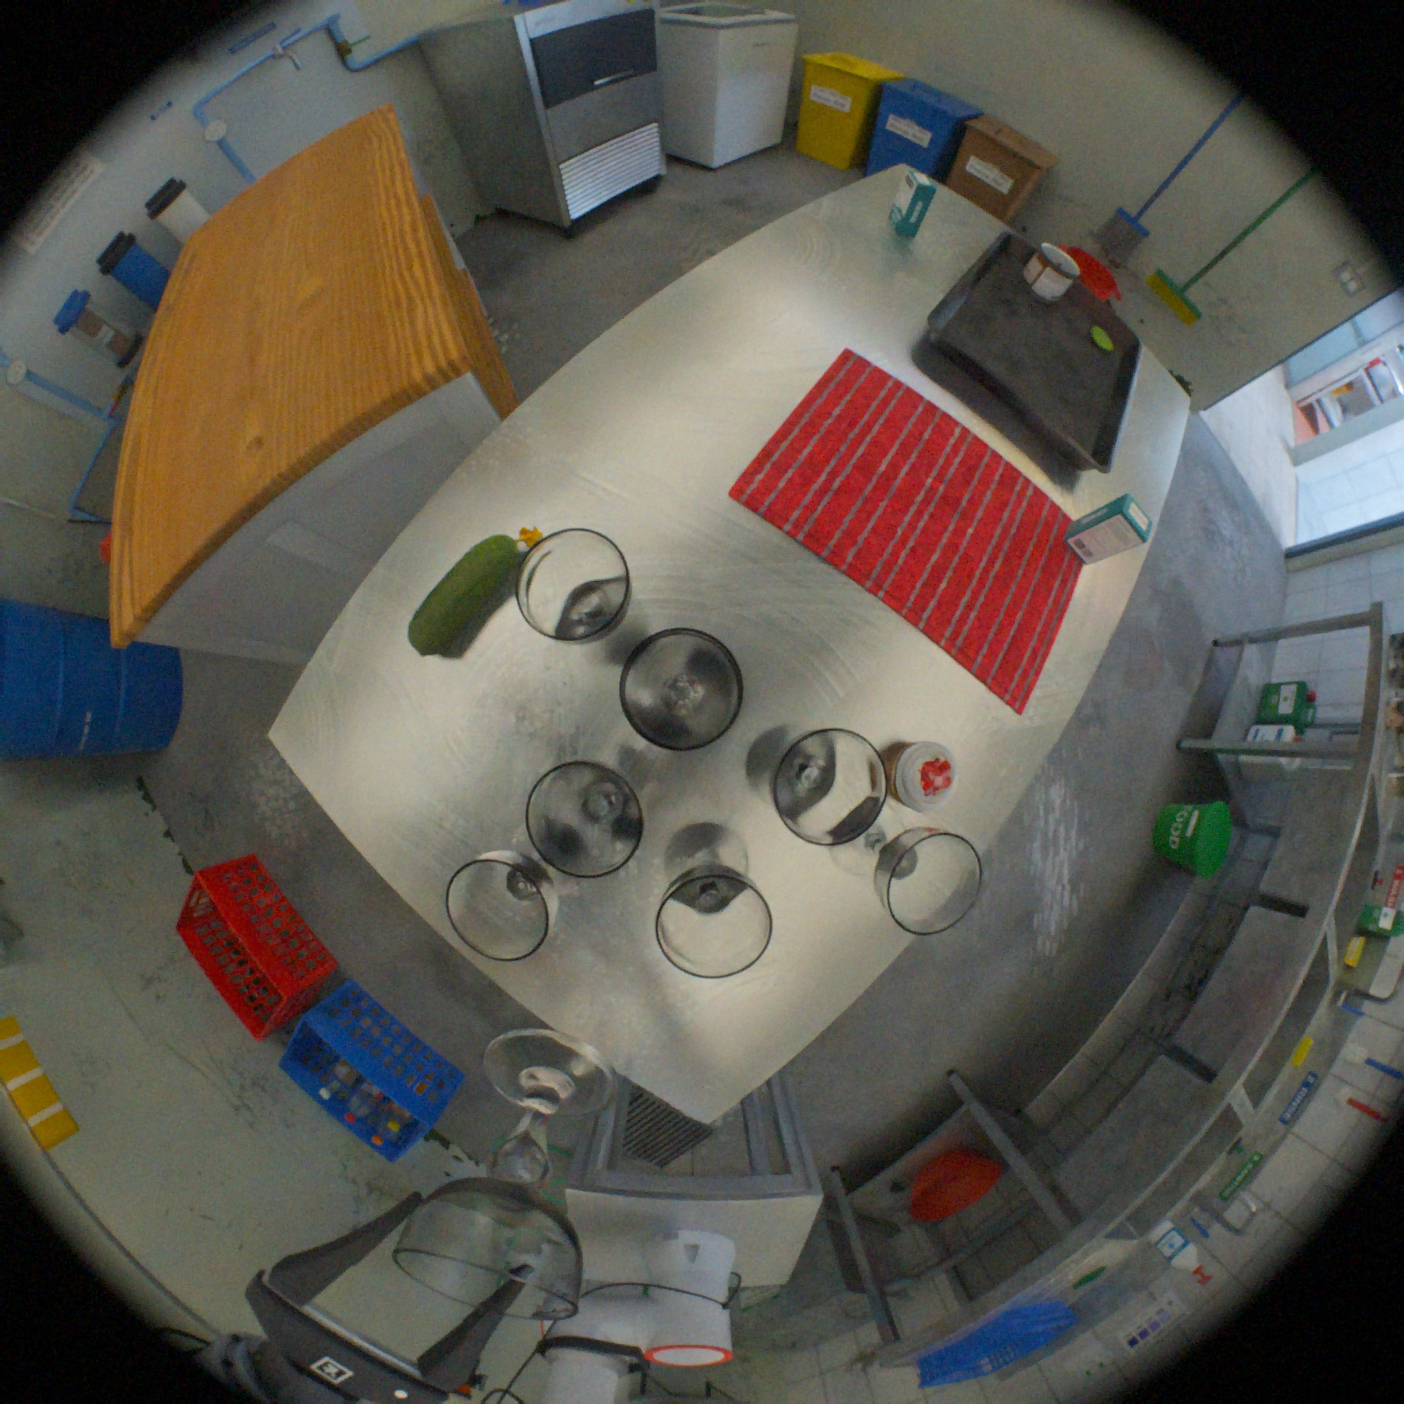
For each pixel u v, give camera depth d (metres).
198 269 0.381
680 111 1.029
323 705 0.449
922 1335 0.380
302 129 0.441
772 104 1.036
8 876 0.406
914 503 0.450
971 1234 0.857
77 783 0.884
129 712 0.990
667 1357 0.237
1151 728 1.239
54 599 0.749
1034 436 0.458
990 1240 0.734
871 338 0.463
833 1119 1.198
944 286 0.467
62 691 0.678
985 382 0.450
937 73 0.684
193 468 0.358
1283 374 1.329
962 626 0.446
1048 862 1.226
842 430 0.453
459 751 0.447
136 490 0.360
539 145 0.828
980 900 1.225
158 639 0.430
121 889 0.858
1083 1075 1.094
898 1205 0.990
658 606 0.451
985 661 0.444
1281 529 1.271
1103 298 1.111
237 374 0.363
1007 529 0.449
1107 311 0.433
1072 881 1.223
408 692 0.449
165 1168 0.334
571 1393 0.151
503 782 0.446
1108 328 0.457
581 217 1.212
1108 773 1.235
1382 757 0.383
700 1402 0.392
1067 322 0.464
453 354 0.358
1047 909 1.221
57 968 0.440
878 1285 0.629
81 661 0.761
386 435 0.416
